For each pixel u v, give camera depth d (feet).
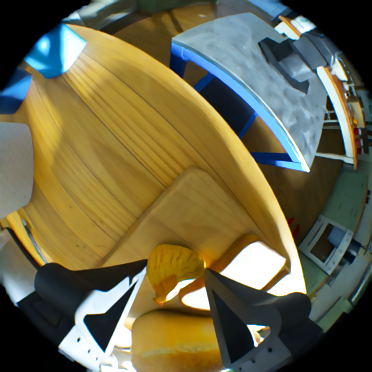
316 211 4.803
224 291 0.177
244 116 2.212
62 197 0.322
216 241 0.344
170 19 1.887
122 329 0.464
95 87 0.262
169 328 0.273
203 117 0.335
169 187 0.338
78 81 0.237
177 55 0.663
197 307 0.370
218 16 1.891
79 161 0.310
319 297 2.340
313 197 4.470
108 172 0.333
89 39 0.168
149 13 1.568
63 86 0.224
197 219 0.320
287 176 3.884
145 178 0.352
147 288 0.362
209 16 1.899
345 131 1.519
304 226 4.808
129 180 0.347
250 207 0.419
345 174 3.996
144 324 0.317
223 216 0.328
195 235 0.330
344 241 2.399
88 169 0.321
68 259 0.376
